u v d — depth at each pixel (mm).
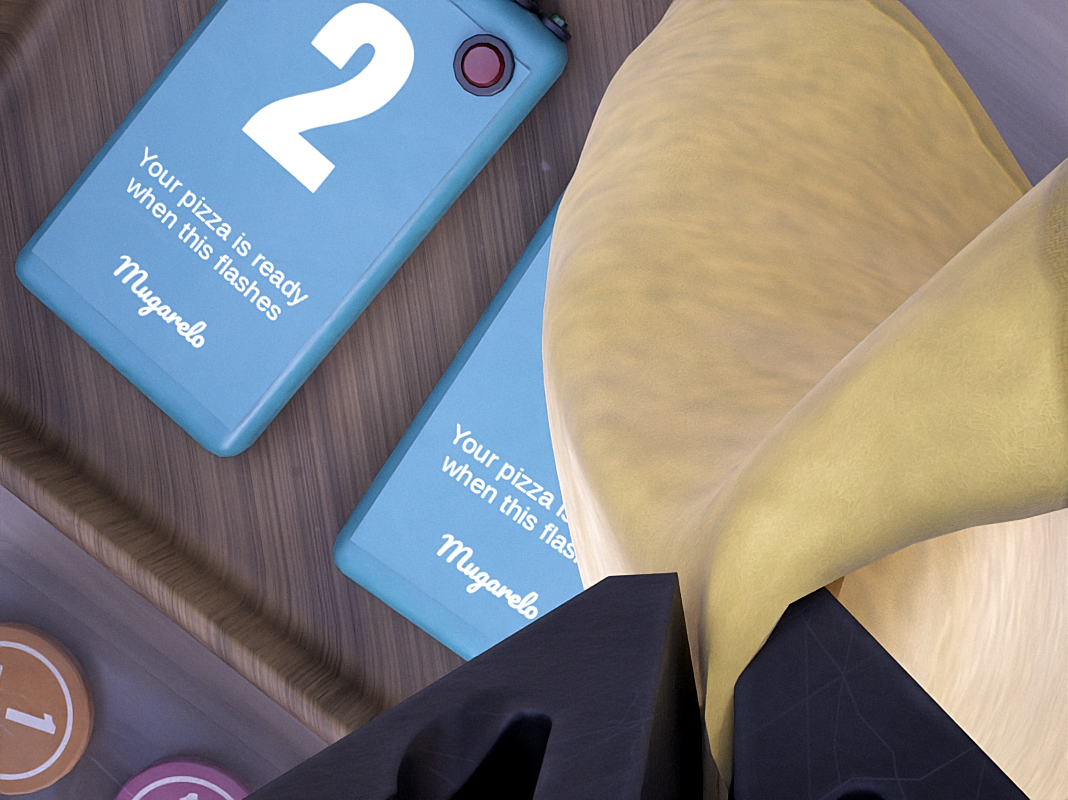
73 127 430
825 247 209
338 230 408
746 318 187
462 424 408
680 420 166
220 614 415
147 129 412
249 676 410
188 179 412
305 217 409
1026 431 124
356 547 415
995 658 213
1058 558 256
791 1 261
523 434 406
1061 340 124
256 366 414
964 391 125
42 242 418
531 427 406
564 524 407
